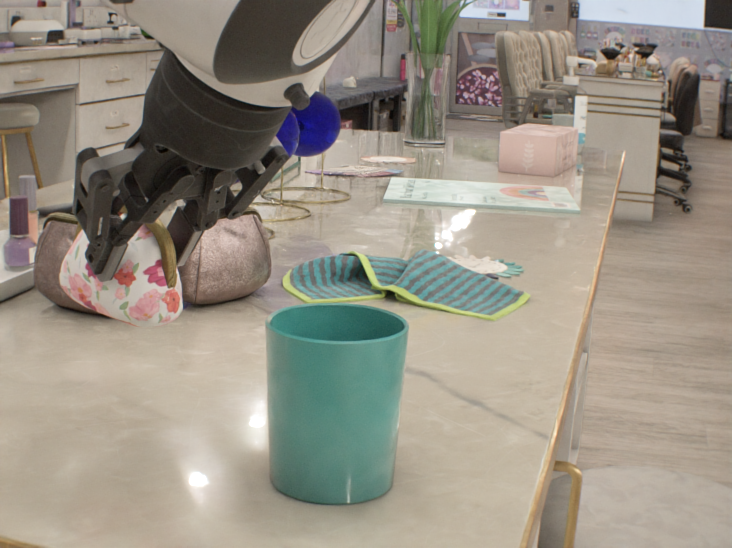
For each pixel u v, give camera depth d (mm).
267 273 1034
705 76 10712
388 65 11199
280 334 584
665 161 8595
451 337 919
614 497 1370
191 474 632
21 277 1000
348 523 577
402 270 1086
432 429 714
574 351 892
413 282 1032
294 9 405
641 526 1286
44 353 840
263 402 754
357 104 8376
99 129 4389
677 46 11052
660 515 1316
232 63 420
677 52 11066
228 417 724
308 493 598
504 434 707
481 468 652
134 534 554
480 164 1991
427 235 1336
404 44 11817
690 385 3196
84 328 910
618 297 4221
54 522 561
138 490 607
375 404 587
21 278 1000
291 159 1860
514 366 847
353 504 600
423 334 925
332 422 583
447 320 970
